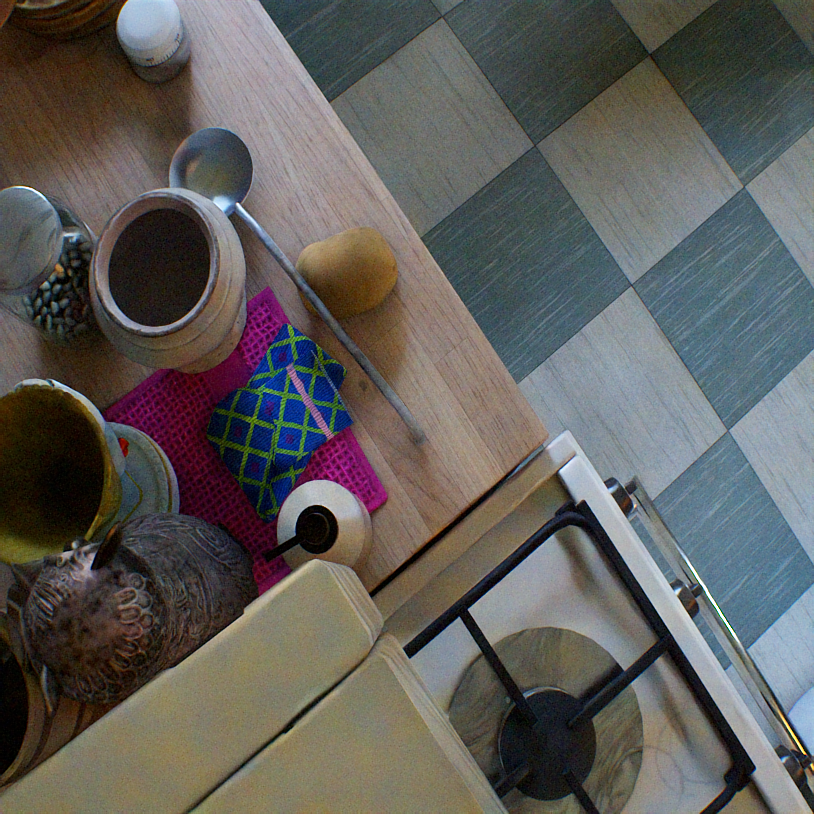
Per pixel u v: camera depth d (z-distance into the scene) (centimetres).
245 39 91.5
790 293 182.2
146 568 52.3
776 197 185.0
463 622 83.4
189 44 90.6
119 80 90.9
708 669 85.0
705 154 186.1
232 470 84.2
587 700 85.7
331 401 85.5
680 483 176.9
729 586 174.2
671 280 182.3
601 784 84.6
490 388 86.8
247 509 84.8
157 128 90.1
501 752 83.0
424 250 88.5
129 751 9.2
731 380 179.7
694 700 85.8
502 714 85.5
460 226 183.6
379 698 10.5
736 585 174.2
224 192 89.0
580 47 189.1
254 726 9.8
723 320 181.3
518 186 184.8
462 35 189.3
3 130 90.1
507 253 182.9
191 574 61.4
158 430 85.7
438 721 13.0
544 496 88.4
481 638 83.1
